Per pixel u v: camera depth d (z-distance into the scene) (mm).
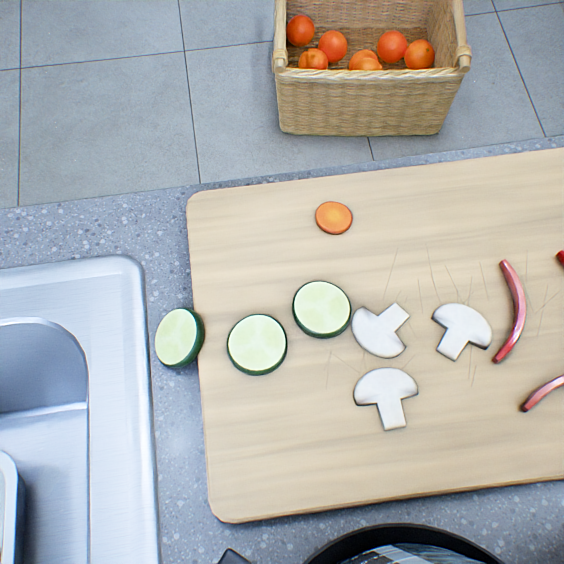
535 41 1785
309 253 458
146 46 1788
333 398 412
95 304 459
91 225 490
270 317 429
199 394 432
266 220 470
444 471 393
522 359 423
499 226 467
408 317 433
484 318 432
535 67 1746
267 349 419
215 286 447
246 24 1823
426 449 398
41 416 603
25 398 581
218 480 391
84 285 465
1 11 1843
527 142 521
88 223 491
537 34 1796
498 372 420
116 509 399
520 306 429
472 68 1747
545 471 393
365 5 1746
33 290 464
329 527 396
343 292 437
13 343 483
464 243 461
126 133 1659
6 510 518
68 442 592
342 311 431
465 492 405
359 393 409
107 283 466
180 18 1833
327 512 400
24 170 1610
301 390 415
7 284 465
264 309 439
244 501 386
